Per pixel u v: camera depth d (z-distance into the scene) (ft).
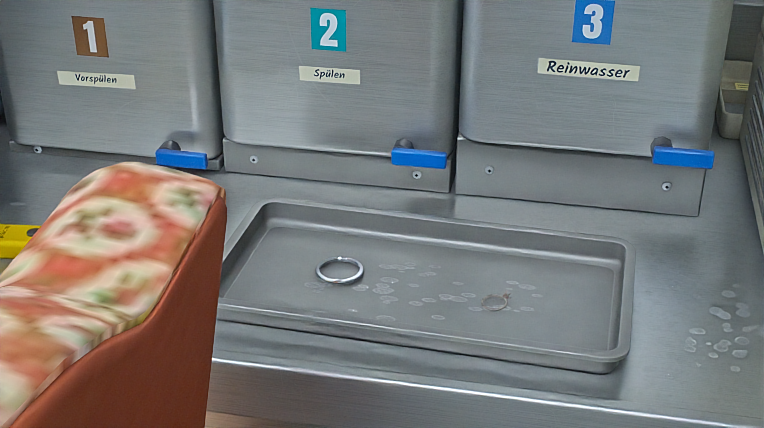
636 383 2.371
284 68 3.010
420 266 2.779
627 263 2.670
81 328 1.149
